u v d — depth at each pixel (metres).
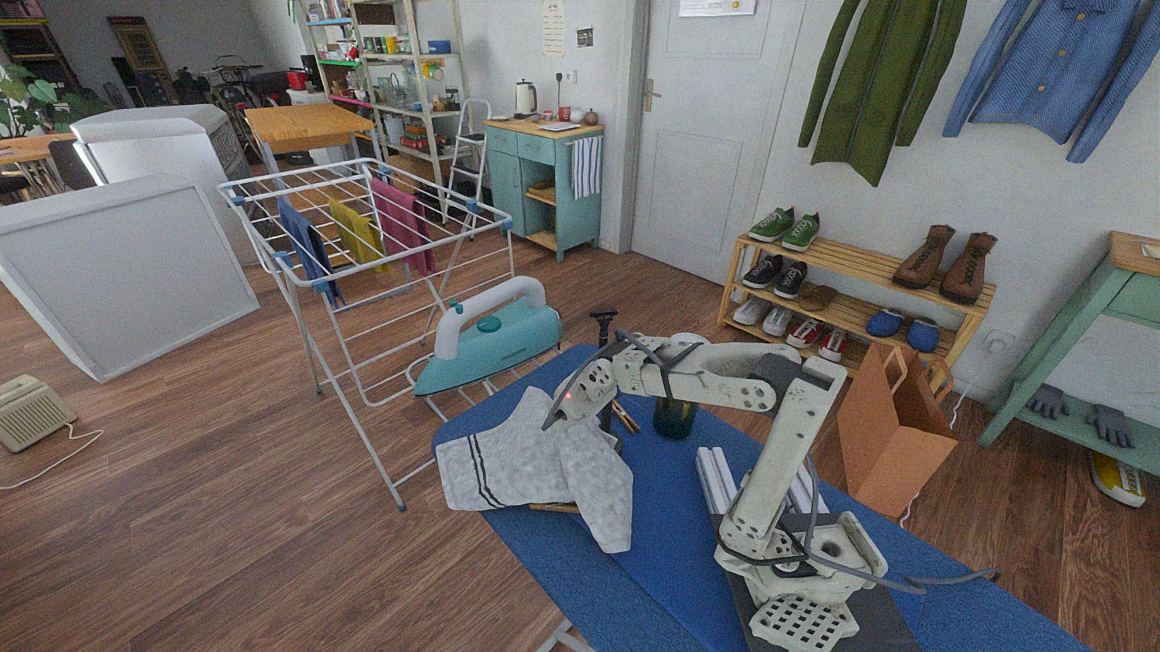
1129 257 1.185
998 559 1.260
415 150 3.593
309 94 4.433
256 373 2.002
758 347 0.311
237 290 2.378
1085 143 1.270
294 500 1.446
